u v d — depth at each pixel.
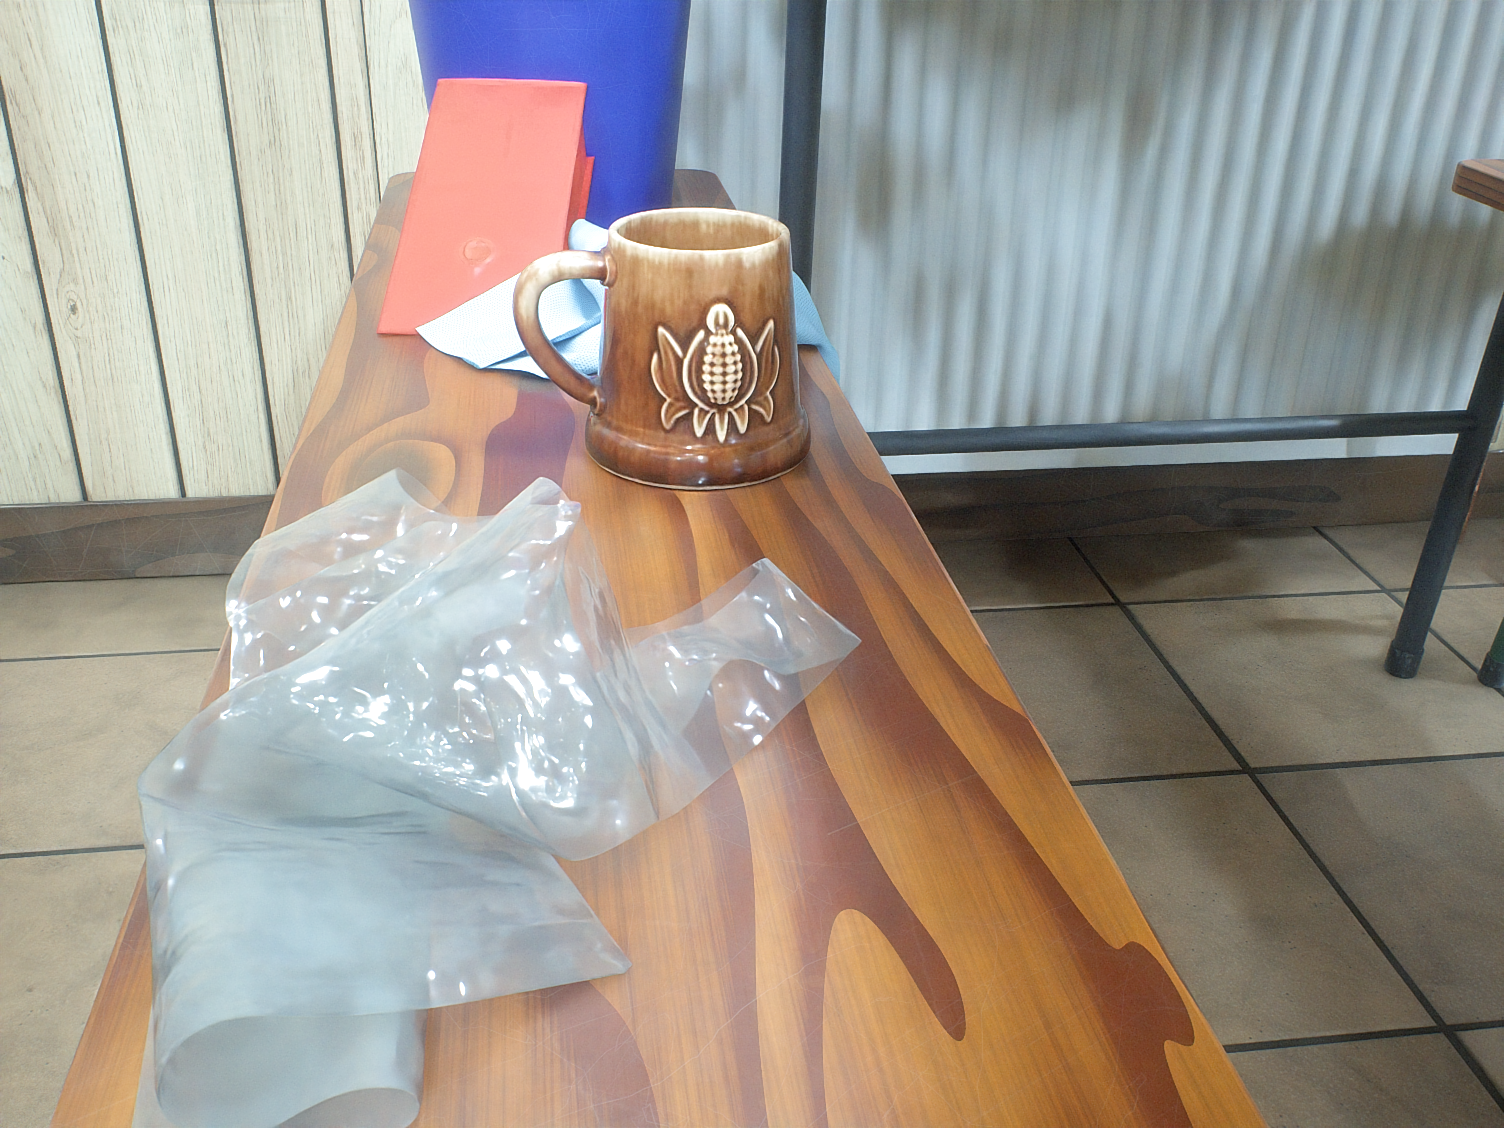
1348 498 1.693
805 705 0.486
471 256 0.860
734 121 1.304
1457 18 1.354
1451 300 1.488
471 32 0.973
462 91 0.945
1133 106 1.354
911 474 1.597
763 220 0.663
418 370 0.777
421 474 0.652
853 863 0.412
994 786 0.447
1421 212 1.439
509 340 0.793
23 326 1.395
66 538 1.493
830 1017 0.358
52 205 1.349
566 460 0.671
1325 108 1.381
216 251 1.389
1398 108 1.389
